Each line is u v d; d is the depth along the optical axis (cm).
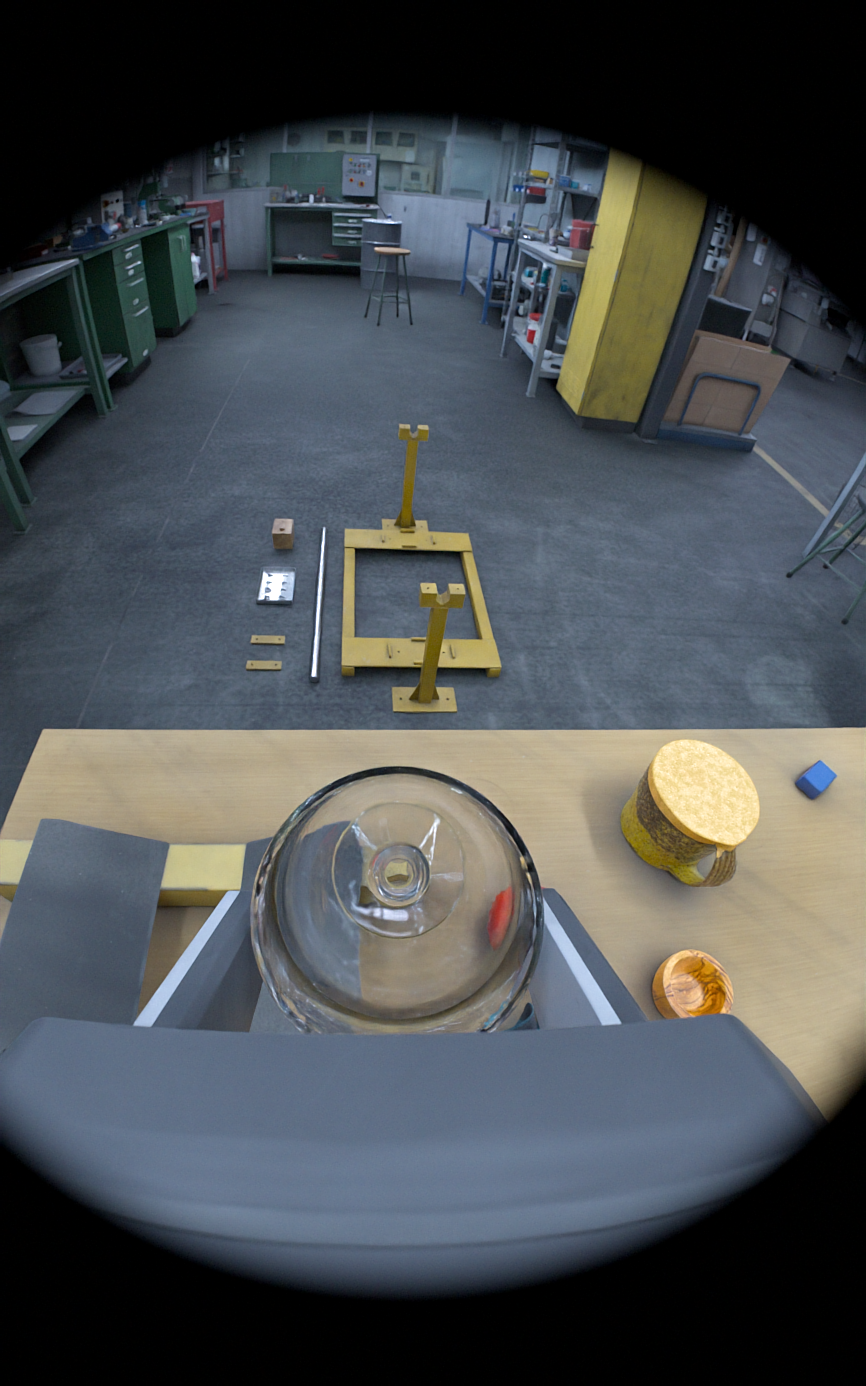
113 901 36.2
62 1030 5.8
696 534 245.1
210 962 9.2
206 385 324.1
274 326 431.1
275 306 485.0
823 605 217.6
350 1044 5.9
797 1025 38.6
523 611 194.0
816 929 44.3
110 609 177.7
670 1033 5.8
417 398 329.3
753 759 57.0
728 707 170.5
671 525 248.1
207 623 176.6
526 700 165.2
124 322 292.6
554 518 240.9
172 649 167.5
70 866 35.8
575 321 306.9
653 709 167.0
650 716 165.0
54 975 31.4
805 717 170.7
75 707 149.3
